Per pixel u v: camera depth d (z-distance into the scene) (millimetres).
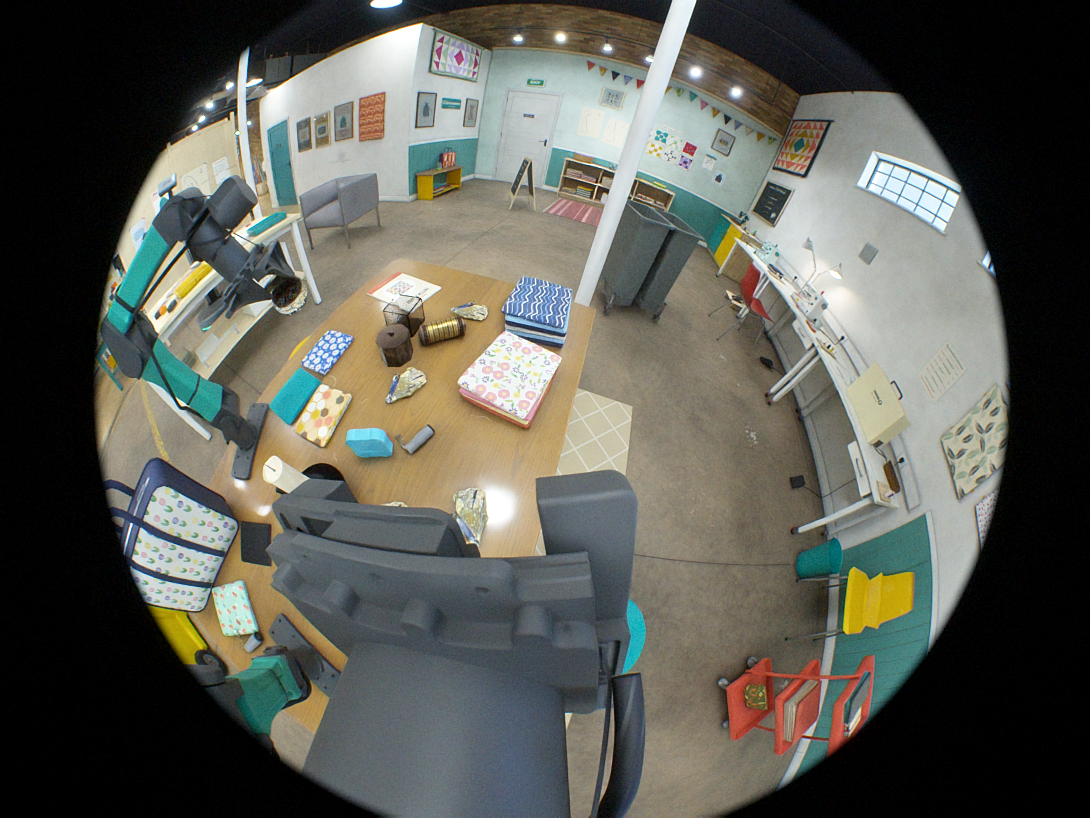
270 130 1617
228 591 160
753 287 1942
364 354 586
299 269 1883
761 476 1524
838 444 1503
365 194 2044
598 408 1587
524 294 699
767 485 1487
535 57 2356
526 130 3663
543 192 4419
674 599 994
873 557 733
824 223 1798
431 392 568
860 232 1250
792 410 2071
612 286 2016
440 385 583
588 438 1455
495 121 3544
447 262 2237
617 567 55
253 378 1137
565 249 2813
